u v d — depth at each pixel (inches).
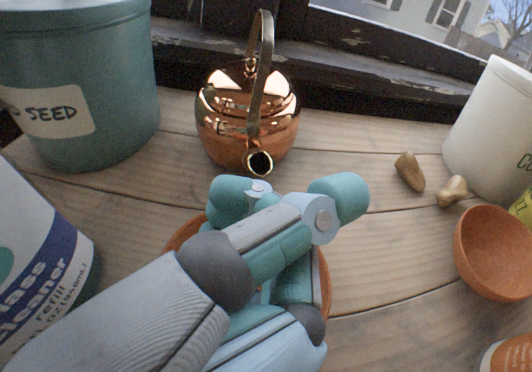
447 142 15.48
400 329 5.13
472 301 6.60
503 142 11.36
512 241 8.77
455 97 19.76
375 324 5.11
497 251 8.73
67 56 2.44
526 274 7.00
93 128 3.70
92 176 3.76
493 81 12.14
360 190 3.09
